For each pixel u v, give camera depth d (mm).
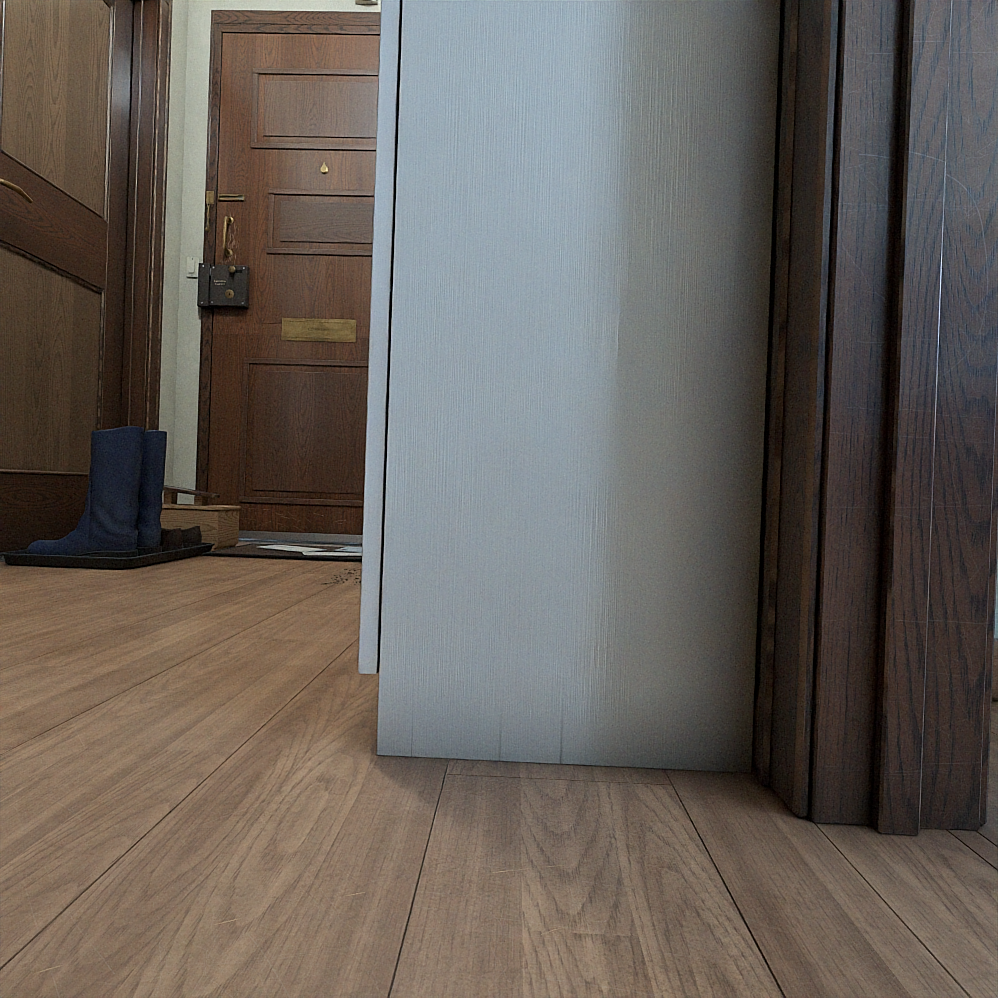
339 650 953
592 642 579
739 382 574
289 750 590
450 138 581
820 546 493
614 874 415
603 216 577
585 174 577
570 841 453
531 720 581
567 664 580
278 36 2603
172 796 497
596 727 579
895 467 476
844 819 489
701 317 575
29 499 1972
